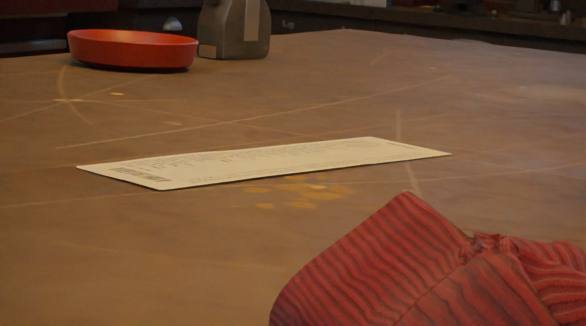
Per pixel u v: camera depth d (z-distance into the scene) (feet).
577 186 2.137
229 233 1.612
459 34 13.351
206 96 2.923
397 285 1.015
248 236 1.604
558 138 2.687
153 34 3.556
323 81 3.419
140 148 2.176
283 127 2.541
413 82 3.569
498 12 14.204
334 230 1.674
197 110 2.686
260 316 1.273
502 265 0.910
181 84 3.111
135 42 3.228
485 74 3.965
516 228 1.773
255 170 2.030
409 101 3.126
